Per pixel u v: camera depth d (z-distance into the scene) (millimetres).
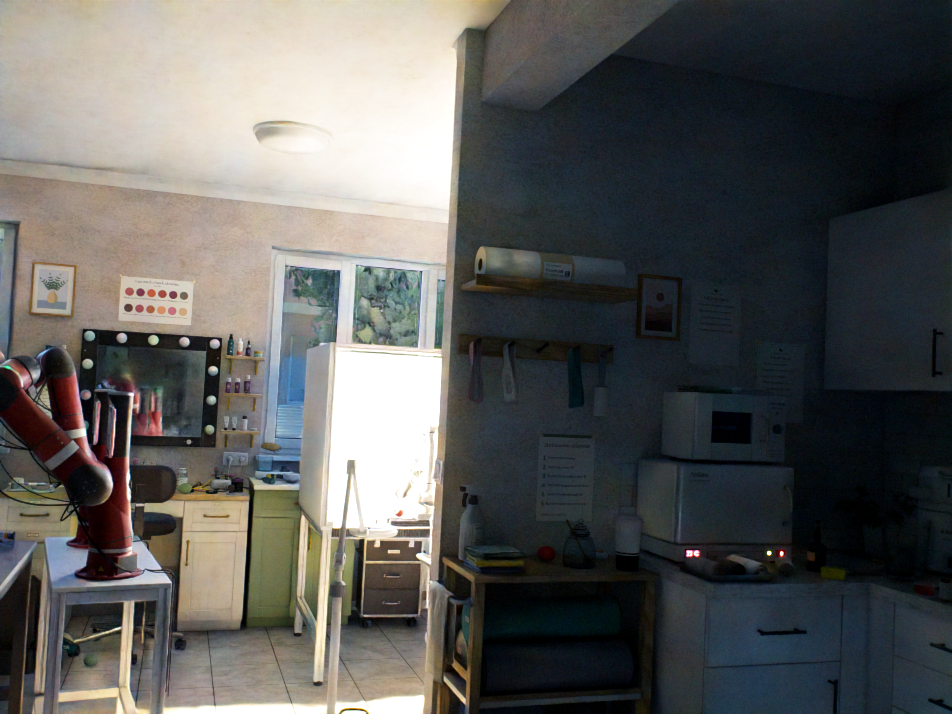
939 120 3360
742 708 2621
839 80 3332
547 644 2764
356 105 3904
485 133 3038
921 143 3436
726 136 3328
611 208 3176
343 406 5262
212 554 5093
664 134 3248
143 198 5476
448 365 2985
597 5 2246
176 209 5534
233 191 5615
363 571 5356
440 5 2865
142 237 5469
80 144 4786
